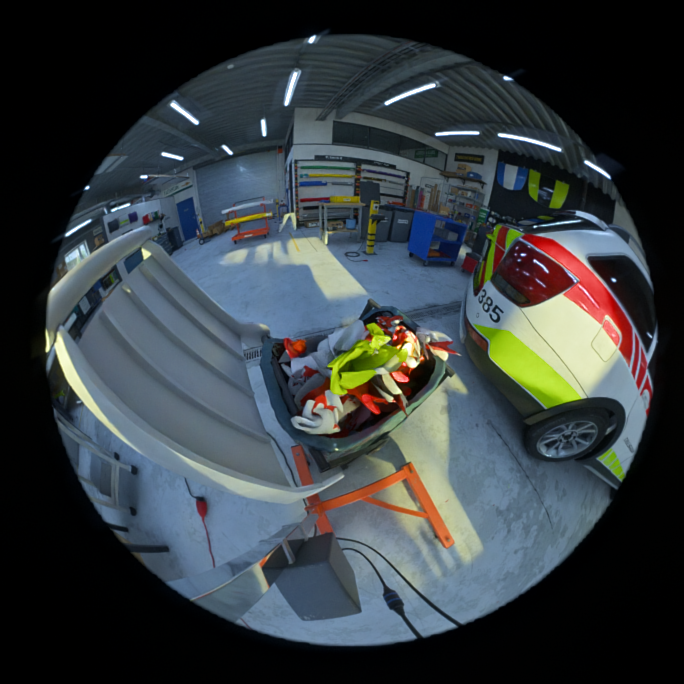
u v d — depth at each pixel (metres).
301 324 1.465
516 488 0.542
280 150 4.448
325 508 0.519
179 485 0.483
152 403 0.091
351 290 1.884
